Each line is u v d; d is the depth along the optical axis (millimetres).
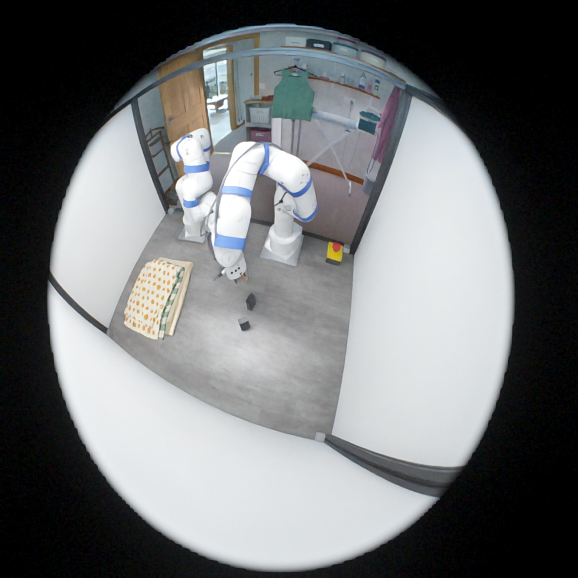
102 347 350
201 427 282
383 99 1346
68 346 132
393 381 321
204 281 813
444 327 204
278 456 277
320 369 682
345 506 114
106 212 538
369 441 326
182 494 77
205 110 2071
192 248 887
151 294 746
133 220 744
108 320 685
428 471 110
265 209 2153
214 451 197
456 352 165
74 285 420
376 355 437
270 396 638
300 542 59
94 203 442
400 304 368
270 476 177
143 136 556
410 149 338
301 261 870
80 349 178
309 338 729
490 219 101
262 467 201
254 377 663
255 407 619
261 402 628
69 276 379
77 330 249
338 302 795
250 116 1857
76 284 433
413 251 337
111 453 60
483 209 114
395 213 451
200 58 1191
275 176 453
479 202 121
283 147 2480
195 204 611
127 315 707
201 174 554
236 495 109
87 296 517
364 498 129
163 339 693
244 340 717
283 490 144
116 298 733
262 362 687
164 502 56
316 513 102
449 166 184
